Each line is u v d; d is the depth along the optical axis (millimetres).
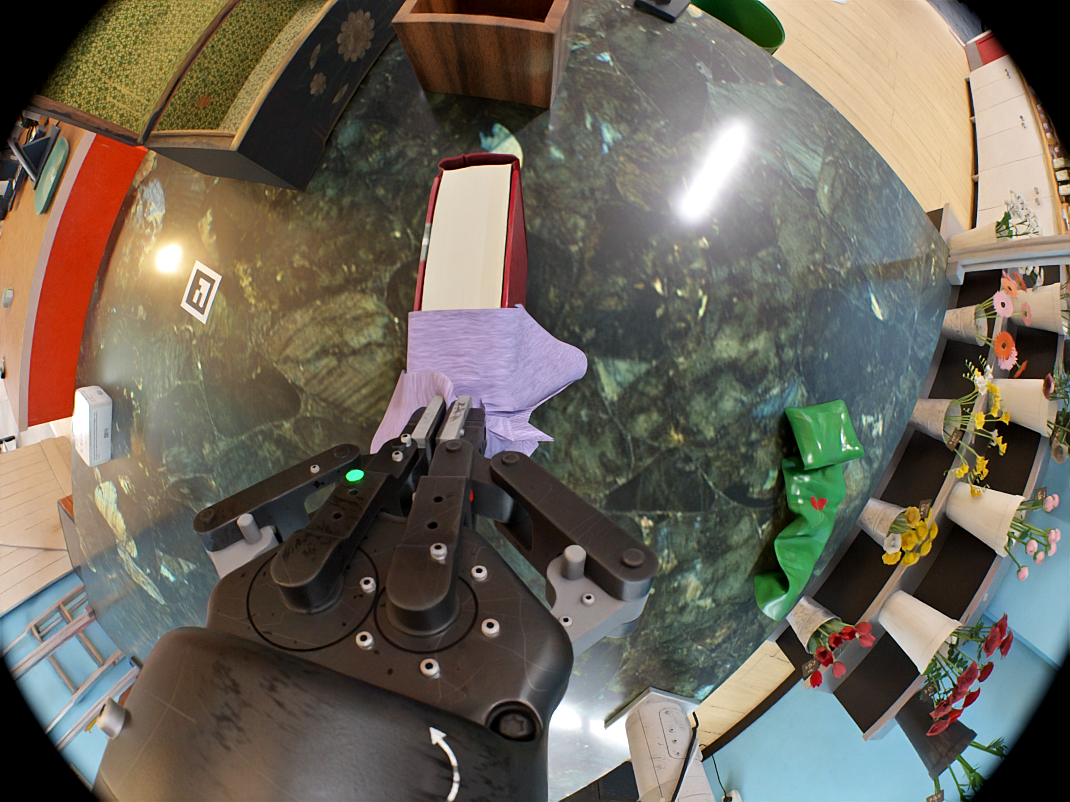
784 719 1183
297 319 376
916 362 376
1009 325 668
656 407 387
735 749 1274
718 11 692
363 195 356
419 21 214
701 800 255
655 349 379
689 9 309
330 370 384
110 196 347
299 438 395
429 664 55
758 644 436
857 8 812
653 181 354
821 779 750
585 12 317
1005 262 229
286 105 249
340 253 366
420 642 60
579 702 448
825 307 369
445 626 63
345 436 394
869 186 342
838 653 832
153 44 136
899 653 719
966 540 690
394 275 370
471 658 58
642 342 378
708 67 327
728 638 433
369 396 387
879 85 925
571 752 470
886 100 939
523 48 245
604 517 91
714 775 1231
